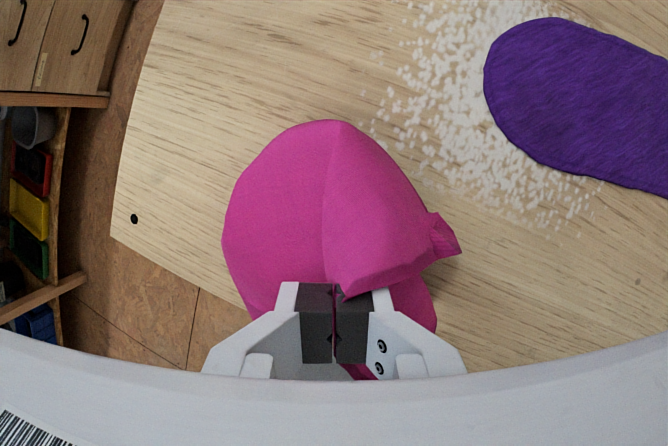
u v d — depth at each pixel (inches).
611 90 4.77
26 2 21.68
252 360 2.46
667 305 5.37
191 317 49.27
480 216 5.90
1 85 24.36
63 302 56.65
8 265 45.63
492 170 5.69
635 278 5.47
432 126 5.74
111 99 44.31
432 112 5.69
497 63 5.18
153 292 49.85
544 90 5.10
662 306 5.41
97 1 32.47
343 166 4.31
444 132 5.70
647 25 4.33
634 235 5.32
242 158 6.49
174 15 6.11
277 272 4.81
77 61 34.53
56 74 32.05
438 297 6.36
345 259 3.92
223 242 4.88
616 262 5.51
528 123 5.29
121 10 39.00
